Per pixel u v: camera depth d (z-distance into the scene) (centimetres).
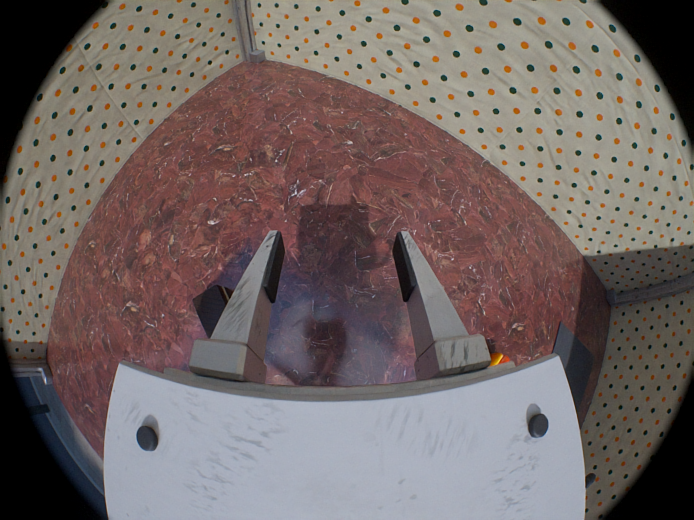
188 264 33.2
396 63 38.3
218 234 35.3
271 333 32.8
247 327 6.6
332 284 36.0
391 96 48.0
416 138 46.7
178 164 37.4
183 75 35.3
